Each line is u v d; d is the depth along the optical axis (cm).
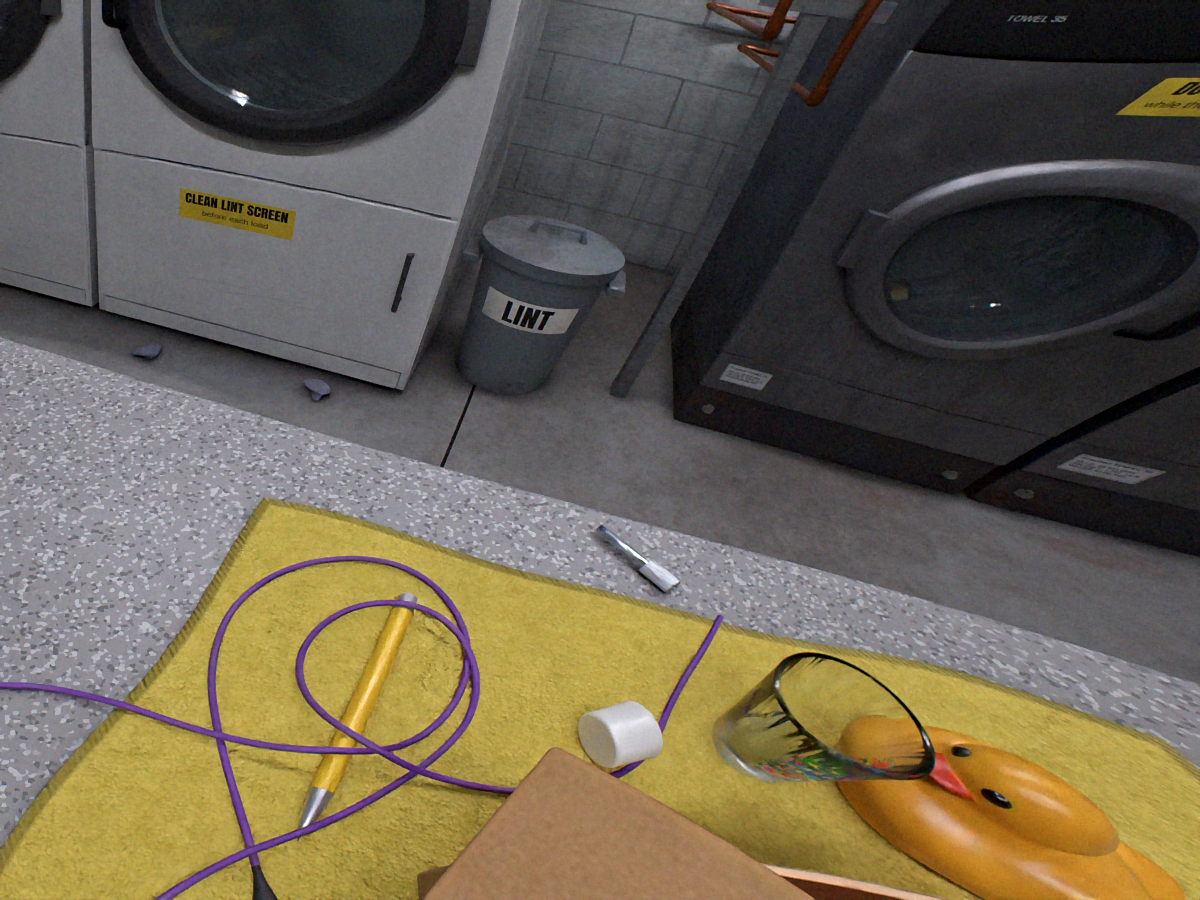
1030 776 20.2
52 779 24.0
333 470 40.0
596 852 15.3
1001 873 20.4
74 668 28.8
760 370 154.4
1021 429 134.4
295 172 149.2
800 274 136.7
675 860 14.8
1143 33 93.9
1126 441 128.1
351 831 22.8
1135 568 134.5
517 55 136.3
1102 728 26.7
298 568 33.5
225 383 179.4
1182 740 27.2
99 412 43.3
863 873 21.9
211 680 28.0
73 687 28.0
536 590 32.6
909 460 150.5
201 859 21.7
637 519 144.4
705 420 170.1
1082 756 25.8
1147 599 128.0
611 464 159.3
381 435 165.7
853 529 140.9
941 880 22.0
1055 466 136.4
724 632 30.0
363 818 23.2
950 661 29.1
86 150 167.7
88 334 194.4
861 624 30.7
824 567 131.6
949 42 101.0
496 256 158.1
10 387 44.8
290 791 24.1
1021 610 123.2
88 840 22.1
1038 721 26.7
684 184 223.7
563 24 207.8
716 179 217.6
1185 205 100.9
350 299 164.0
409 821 23.1
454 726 26.6
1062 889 20.0
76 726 26.4
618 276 161.2
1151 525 137.8
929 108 107.8
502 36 114.6
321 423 168.4
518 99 184.0
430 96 124.8
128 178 167.0
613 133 223.9
